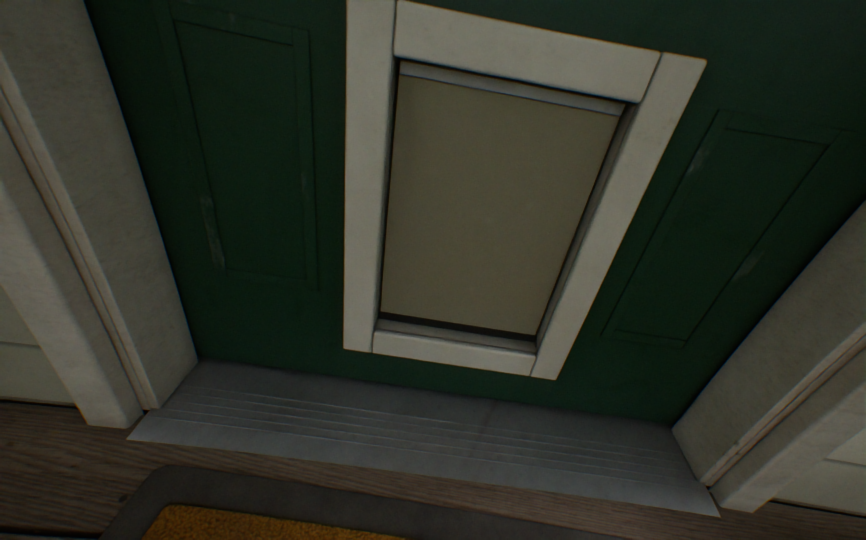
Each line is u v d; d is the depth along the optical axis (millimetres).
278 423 562
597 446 622
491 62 365
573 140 431
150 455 503
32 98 331
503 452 584
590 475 578
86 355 449
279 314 568
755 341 534
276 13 361
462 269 533
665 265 495
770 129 399
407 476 533
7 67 312
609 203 439
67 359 453
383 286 555
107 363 473
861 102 385
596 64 363
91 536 439
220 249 506
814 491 592
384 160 424
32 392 536
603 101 406
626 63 362
